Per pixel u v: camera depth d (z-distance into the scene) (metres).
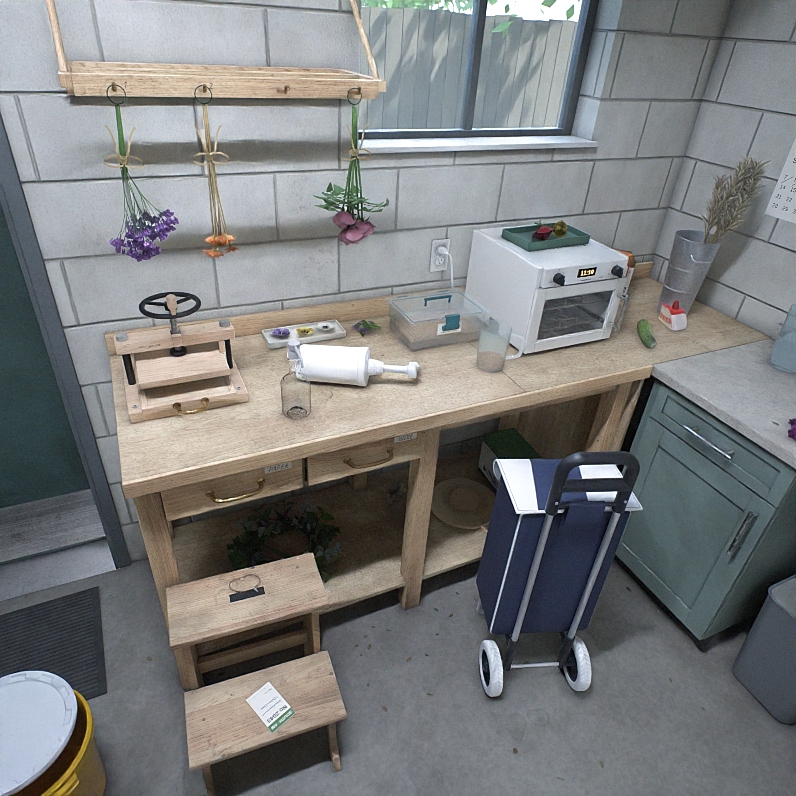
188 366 1.519
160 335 1.519
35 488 2.046
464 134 1.975
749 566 1.761
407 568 1.982
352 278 1.963
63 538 2.201
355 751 1.690
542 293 1.758
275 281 1.852
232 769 1.631
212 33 1.437
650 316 2.206
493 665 1.773
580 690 1.824
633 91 2.039
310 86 1.317
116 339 1.477
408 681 1.877
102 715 1.734
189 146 1.547
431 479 1.774
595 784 1.652
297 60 1.547
